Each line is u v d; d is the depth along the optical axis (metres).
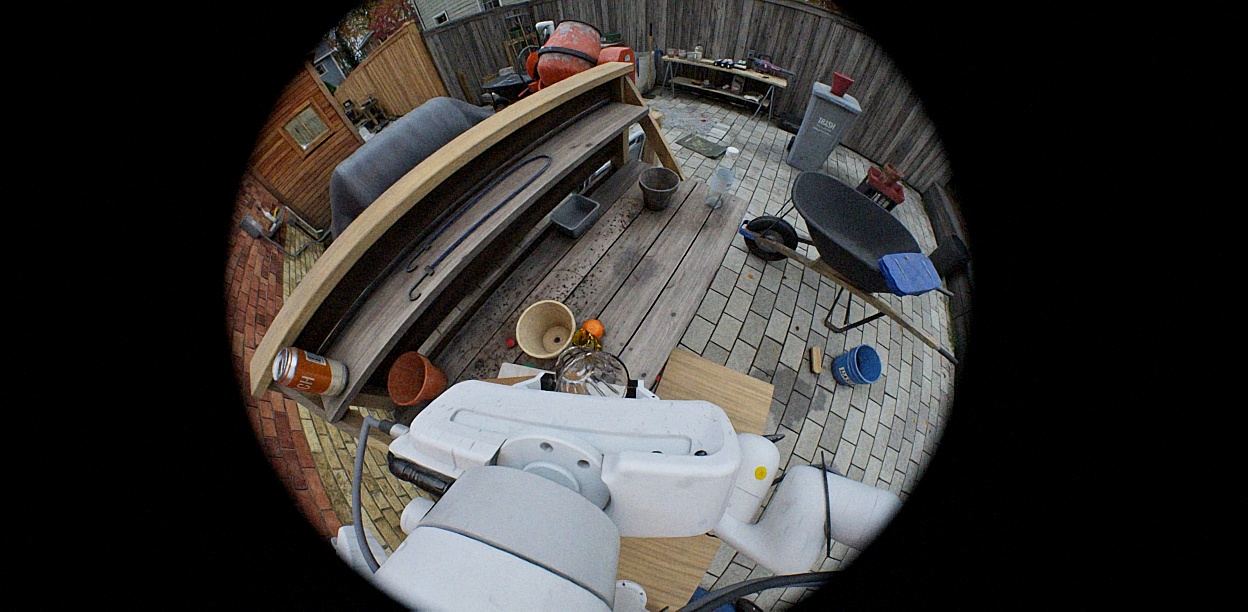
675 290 0.602
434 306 0.544
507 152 0.504
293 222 1.846
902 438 0.845
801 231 1.749
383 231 0.321
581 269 0.662
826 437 1.008
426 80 3.191
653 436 0.116
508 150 0.503
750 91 2.786
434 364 0.561
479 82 3.648
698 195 0.770
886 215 0.959
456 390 0.151
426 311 0.529
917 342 1.118
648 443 0.111
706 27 2.348
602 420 0.128
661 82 3.505
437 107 0.944
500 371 0.538
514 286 0.657
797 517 0.176
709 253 0.648
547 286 0.646
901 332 1.190
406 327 0.356
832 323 1.338
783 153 2.349
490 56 3.453
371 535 0.142
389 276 0.403
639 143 1.066
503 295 0.646
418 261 0.411
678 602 0.326
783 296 1.486
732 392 0.586
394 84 3.865
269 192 1.646
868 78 1.524
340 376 0.281
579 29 1.286
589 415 0.133
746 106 3.094
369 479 0.751
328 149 2.178
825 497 0.172
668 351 0.529
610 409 0.140
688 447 0.106
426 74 3.036
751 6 1.769
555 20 3.301
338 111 2.006
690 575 0.364
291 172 1.850
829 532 0.141
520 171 0.515
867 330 1.263
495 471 0.068
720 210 0.728
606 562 0.050
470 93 3.562
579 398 0.152
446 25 2.470
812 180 1.155
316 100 1.661
